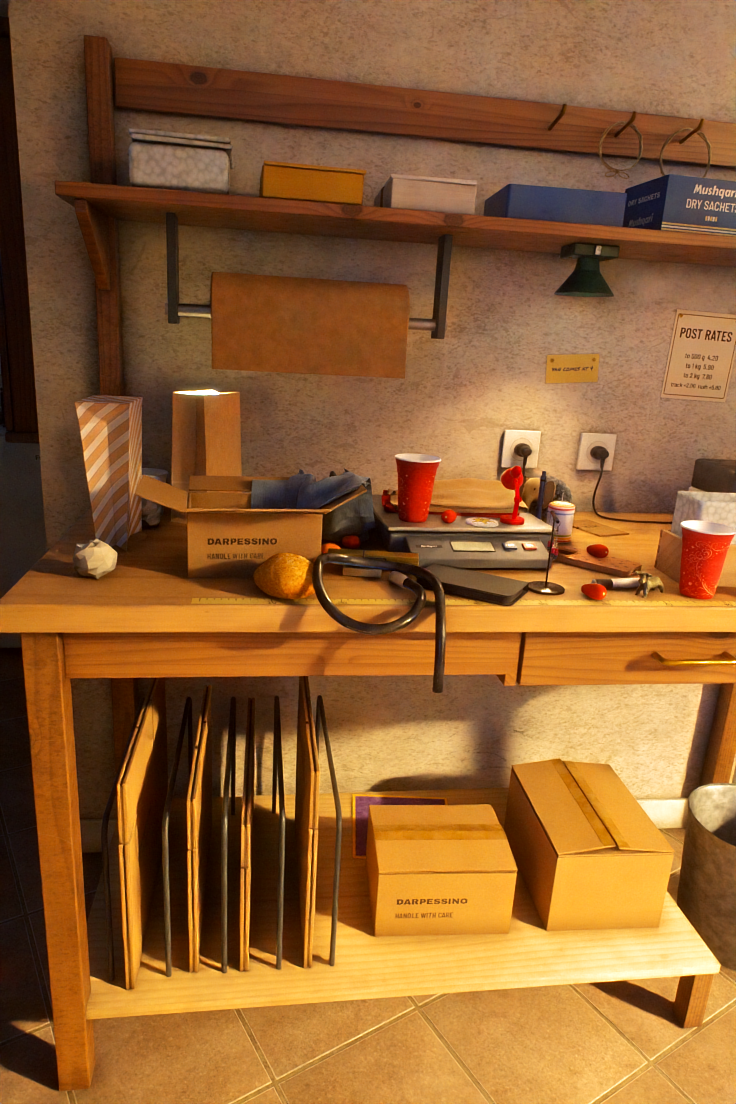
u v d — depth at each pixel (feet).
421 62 4.641
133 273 4.770
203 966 4.275
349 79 4.615
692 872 5.219
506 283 5.100
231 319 4.322
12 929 5.126
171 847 5.245
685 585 3.745
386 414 5.251
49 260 4.683
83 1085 4.065
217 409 4.486
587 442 5.471
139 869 4.182
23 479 8.655
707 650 3.847
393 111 4.641
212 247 4.787
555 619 3.510
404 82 4.660
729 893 4.973
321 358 4.446
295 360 4.429
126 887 3.893
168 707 5.679
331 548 3.877
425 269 5.002
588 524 5.178
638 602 3.620
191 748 5.429
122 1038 4.384
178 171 3.942
